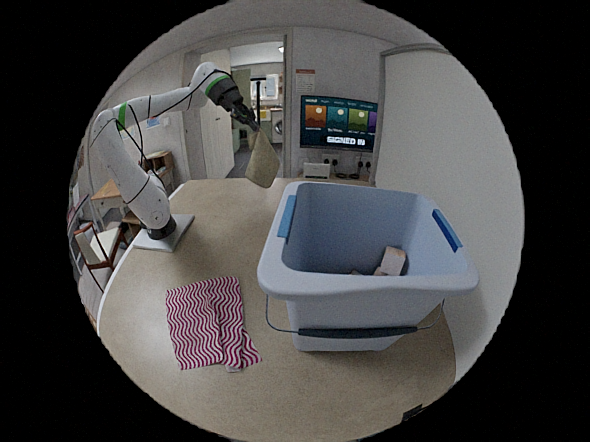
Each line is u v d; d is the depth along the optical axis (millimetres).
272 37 1291
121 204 1363
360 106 1375
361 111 1398
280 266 238
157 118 1464
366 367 392
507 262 224
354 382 359
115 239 1235
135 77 1083
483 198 354
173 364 356
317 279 223
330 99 1359
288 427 248
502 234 265
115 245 1213
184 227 825
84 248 812
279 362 416
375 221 459
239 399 314
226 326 487
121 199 1334
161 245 720
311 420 270
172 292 561
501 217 272
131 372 238
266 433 221
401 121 813
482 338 224
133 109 445
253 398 322
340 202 445
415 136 710
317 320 308
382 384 338
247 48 2514
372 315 286
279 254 254
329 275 227
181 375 334
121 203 1357
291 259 351
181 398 262
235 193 1116
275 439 199
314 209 461
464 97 322
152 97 497
